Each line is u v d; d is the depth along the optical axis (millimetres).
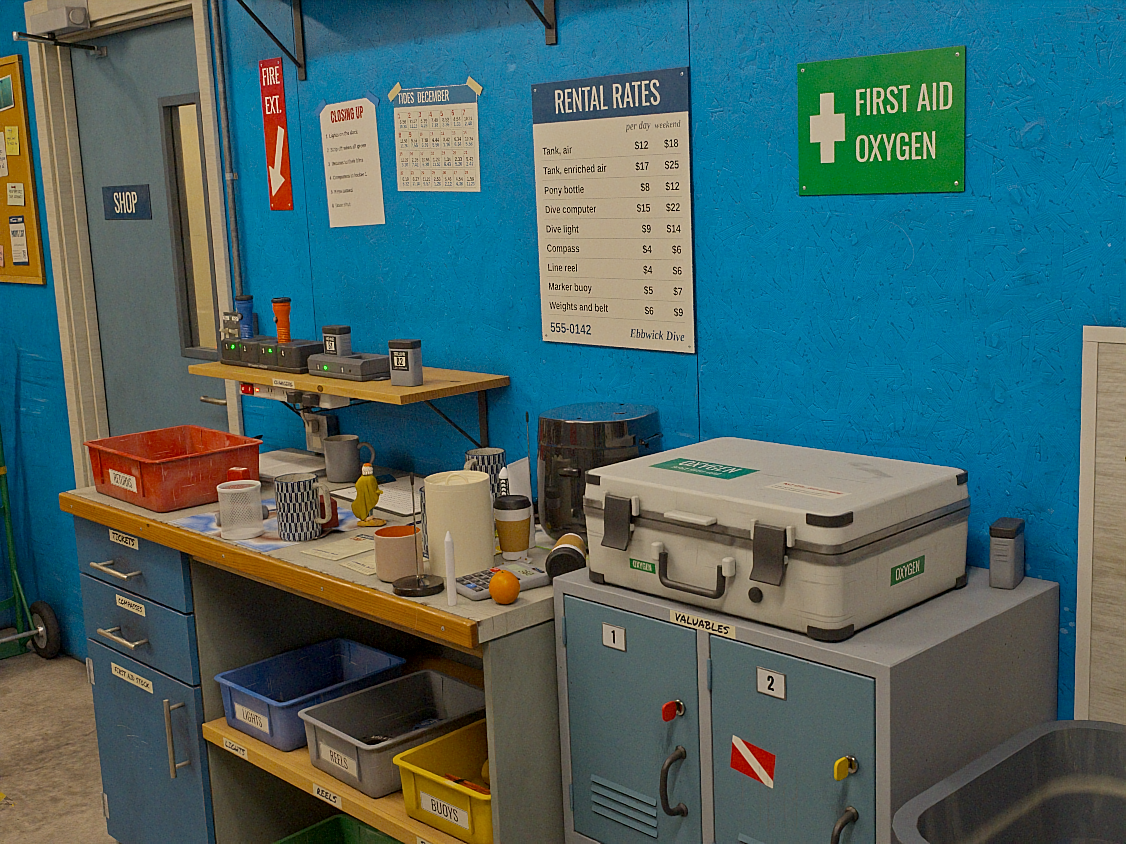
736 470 2047
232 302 3594
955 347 2081
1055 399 1976
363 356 2932
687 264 2434
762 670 1861
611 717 2099
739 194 2334
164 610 2830
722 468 2065
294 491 2541
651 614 2003
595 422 2320
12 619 5096
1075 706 2022
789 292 2290
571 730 2173
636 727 2062
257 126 3385
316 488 2570
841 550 1772
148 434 3152
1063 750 1870
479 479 2355
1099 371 1919
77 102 4237
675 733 2004
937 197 2064
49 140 4225
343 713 2631
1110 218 1878
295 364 3003
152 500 2848
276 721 2640
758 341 2353
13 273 4581
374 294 3139
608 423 2316
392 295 3090
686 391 2491
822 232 2224
